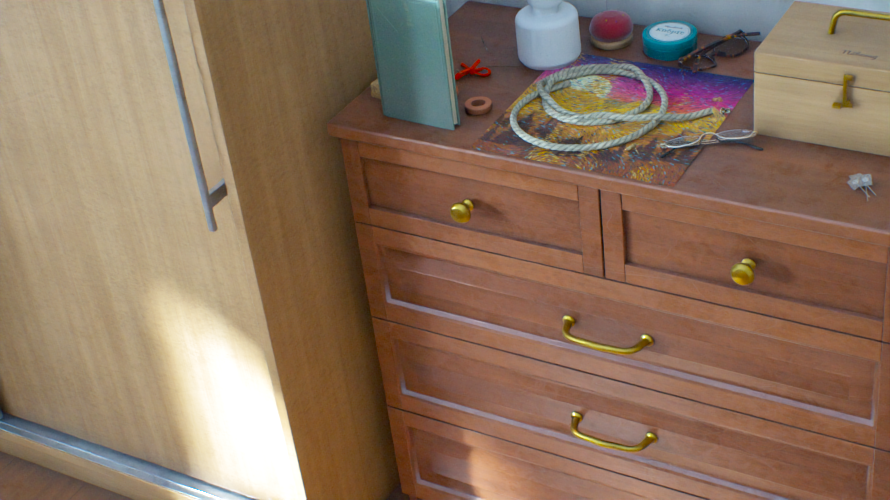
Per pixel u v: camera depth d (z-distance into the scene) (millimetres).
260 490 2645
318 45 2268
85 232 2477
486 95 2253
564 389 2324
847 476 2124
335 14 2291
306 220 2338
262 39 2140
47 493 2886
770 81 2016
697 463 2262
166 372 2587
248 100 2140
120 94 2235
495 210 2188
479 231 2221
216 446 2637
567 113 2162
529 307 2255
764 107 2043
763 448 2178
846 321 1969
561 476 2443
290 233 2305
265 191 2224
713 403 2172
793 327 2020
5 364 2848
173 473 2757
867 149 1999
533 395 2360
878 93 1944
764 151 2034
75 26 2201
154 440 2730
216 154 2201
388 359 2489
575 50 2292
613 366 2233
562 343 2269
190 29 2021
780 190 1950
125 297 2523
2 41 2307
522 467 2479
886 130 1968
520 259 2209
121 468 2784
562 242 2156
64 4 2186
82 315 2620
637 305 2142
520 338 2302
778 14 2267
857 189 1933
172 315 2484
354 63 2367
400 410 2549
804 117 2020
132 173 2326
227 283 2360
